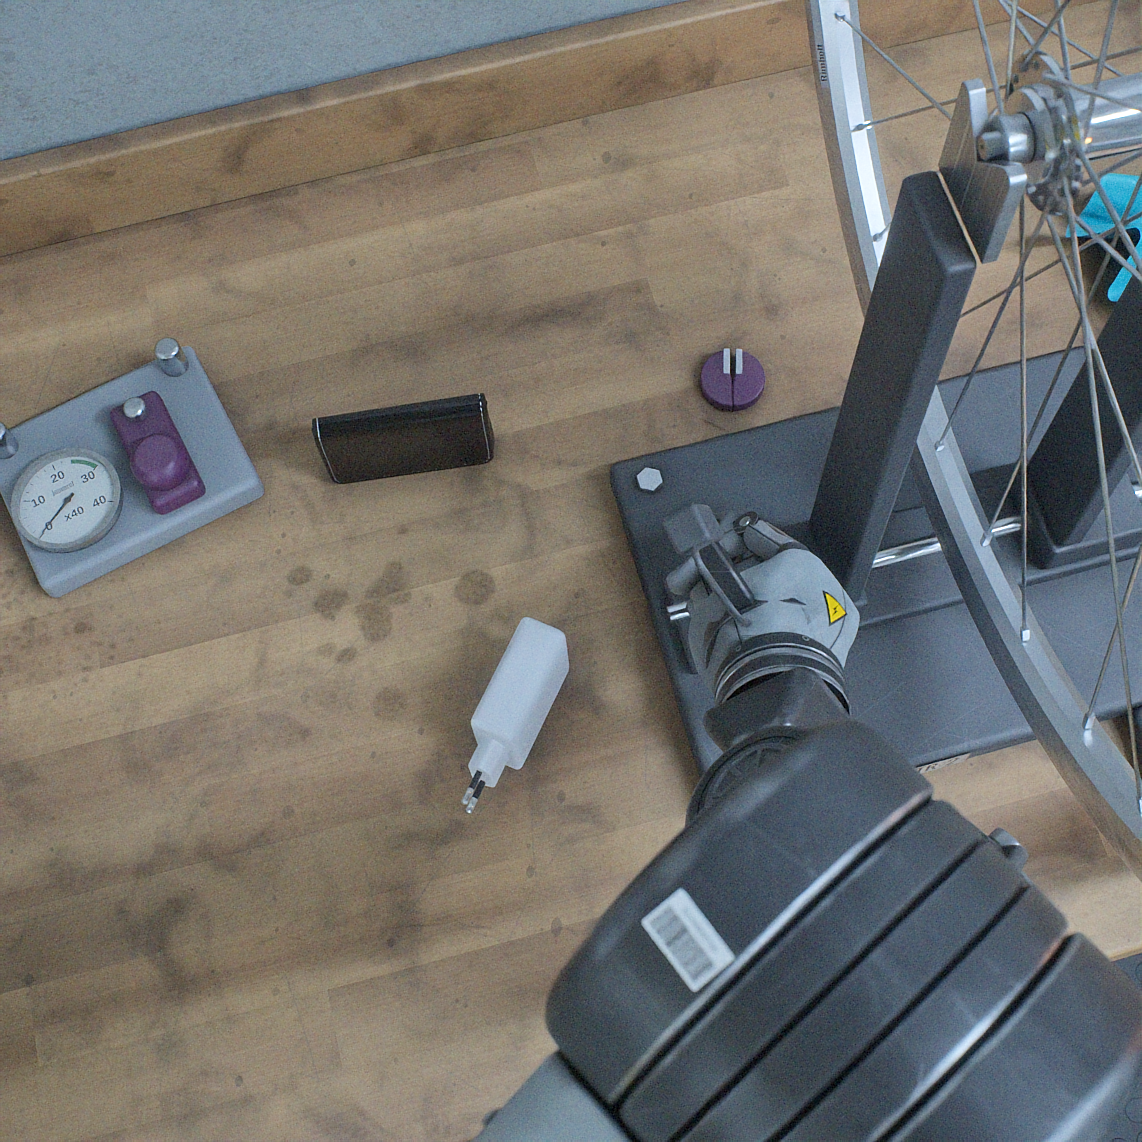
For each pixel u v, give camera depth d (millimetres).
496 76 942
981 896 294
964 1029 275
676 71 982
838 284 944
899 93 1001
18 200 928
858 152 782
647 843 811
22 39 843
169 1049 776
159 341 892
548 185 981
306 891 806
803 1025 278
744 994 282
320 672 854
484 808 821
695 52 970
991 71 523
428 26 918
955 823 310
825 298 941
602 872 805
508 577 874
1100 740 676
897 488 674
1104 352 693
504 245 963
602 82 973
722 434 906
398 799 824
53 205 941
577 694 845
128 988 789
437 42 932
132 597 876
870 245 790
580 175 983
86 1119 763
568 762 829
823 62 771
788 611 677
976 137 497
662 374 923
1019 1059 273
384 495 897
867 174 785
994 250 512
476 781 782
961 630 829
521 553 879
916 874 291
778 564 694
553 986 312
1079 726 684
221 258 966
